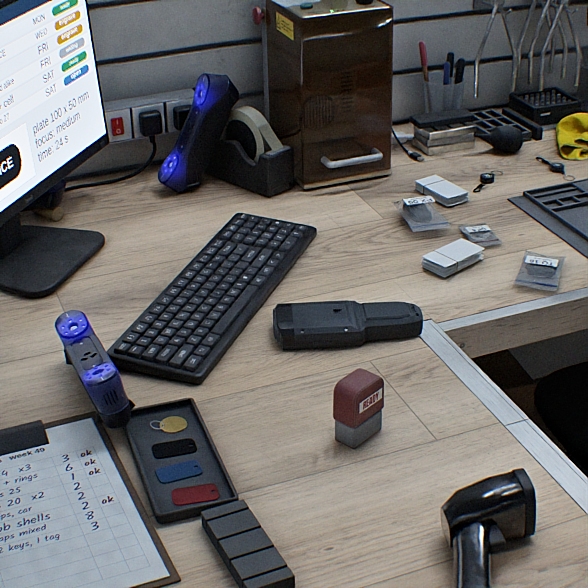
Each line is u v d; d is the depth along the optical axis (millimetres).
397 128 2109
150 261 1662
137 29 1846
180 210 1814
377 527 1139
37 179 1630
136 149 1948
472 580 1010
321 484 1202
